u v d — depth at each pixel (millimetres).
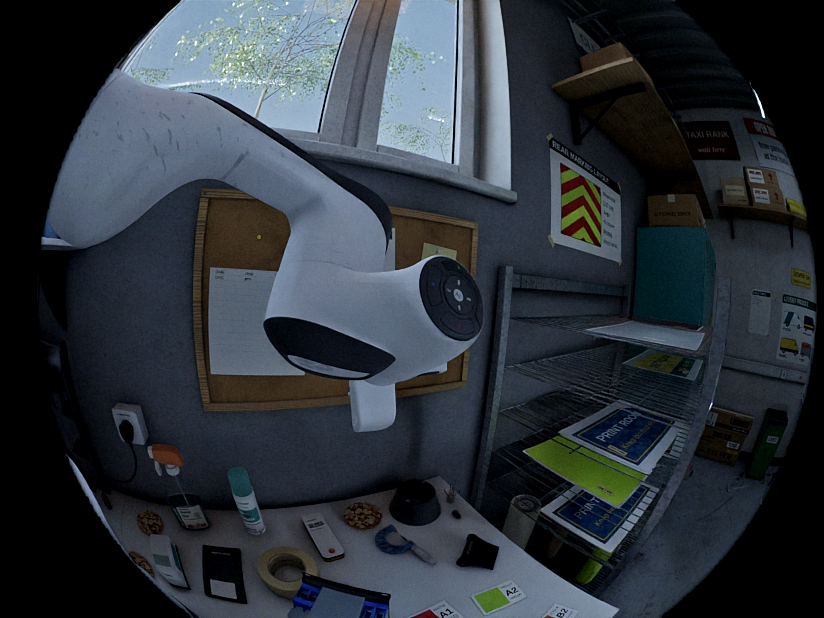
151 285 409
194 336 457
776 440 663
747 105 757
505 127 840
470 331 217
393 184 657
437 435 802
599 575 851
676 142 958
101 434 305
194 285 450
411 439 758
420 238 695
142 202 107
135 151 76
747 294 1531
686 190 1458
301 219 237
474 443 883
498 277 850
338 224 229
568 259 1030
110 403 341
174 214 420
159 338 426
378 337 211
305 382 591
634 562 859
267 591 293
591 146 1093
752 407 1311
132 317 386
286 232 540
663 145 1046
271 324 197
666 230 1208
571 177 1009
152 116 79
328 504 626
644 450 557
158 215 399
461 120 892
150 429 406
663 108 753
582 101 926
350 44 658
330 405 618
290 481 593
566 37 1007
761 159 995
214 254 470
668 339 549
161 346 429
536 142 893
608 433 679
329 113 677
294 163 201
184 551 281
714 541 539
